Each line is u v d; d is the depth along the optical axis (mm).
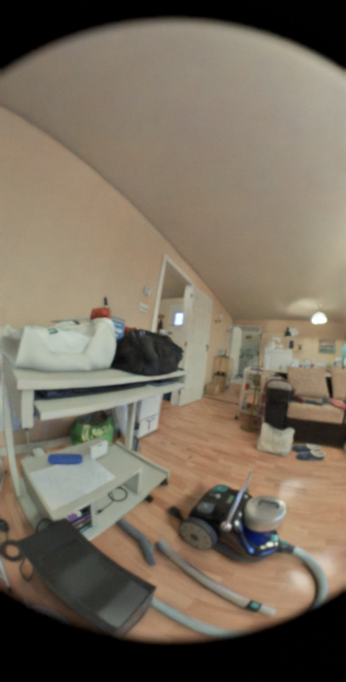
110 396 454
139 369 525
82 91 309
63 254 940
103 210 1155
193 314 2599
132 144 778
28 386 228
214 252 2106
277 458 1040
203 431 1600
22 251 705
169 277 3132
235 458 1097
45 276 857
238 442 1371
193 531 383
